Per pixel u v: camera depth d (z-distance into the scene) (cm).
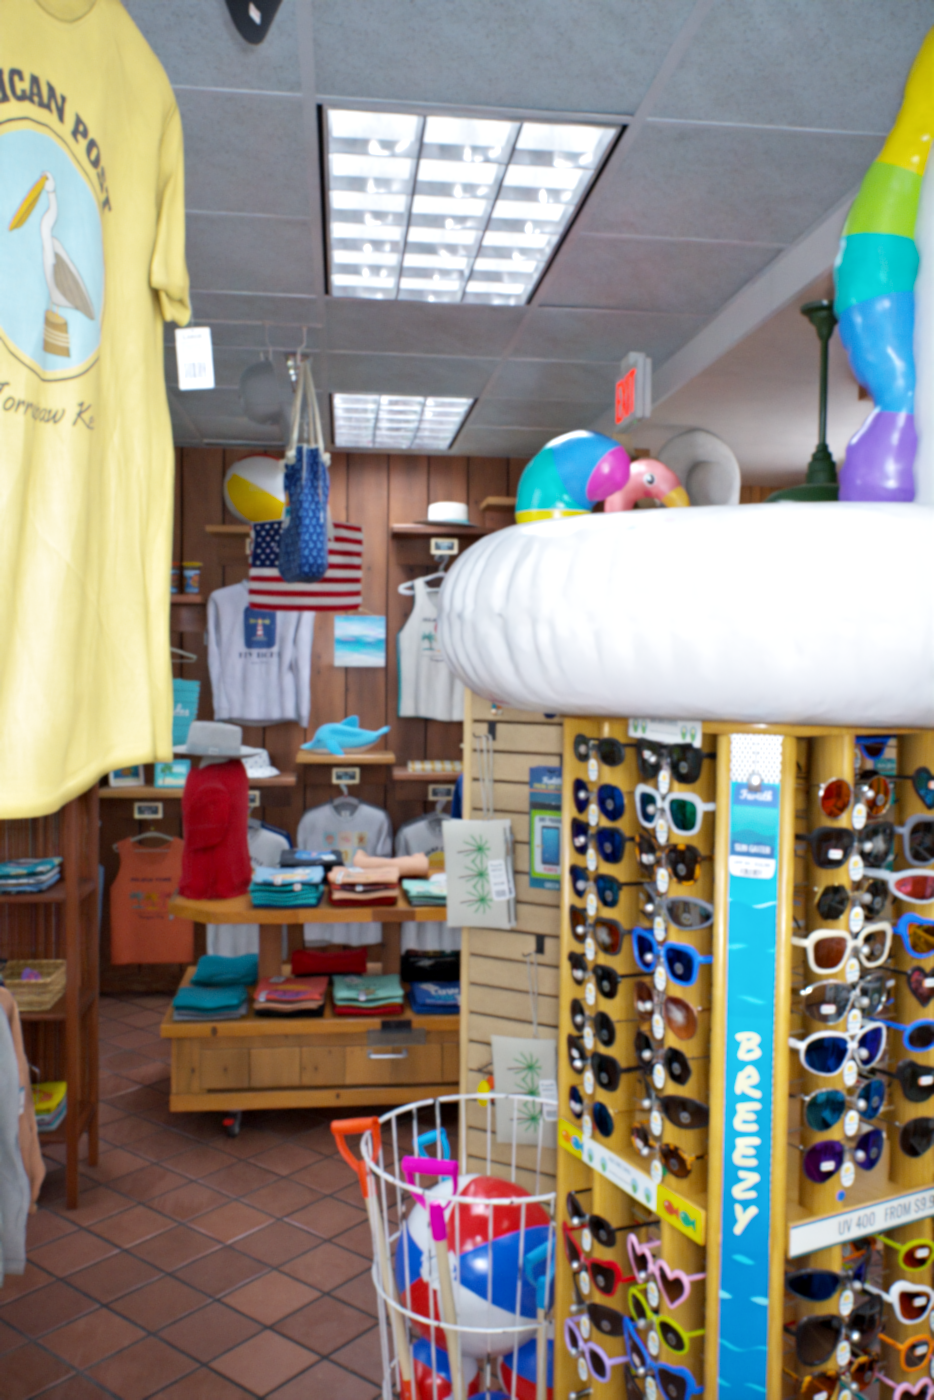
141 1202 366.1
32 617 97.0
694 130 225.8
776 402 413.9
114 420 108.7
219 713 568.4
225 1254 334.9
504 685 145.5
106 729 109.4
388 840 581.2
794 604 120.4
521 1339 221.4
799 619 120.6
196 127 227.3
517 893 300.9
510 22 188.8
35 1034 388.1
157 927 573.3
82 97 100.7
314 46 196.4
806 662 121.4
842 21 186.2
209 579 587.4
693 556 125.0
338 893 414.9
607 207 265.2
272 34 192.3
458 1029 418.6
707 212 267.6
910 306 152.2
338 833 576.8
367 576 596.7
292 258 303.3
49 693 98.0
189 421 519.2
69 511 99.9
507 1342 219.5
